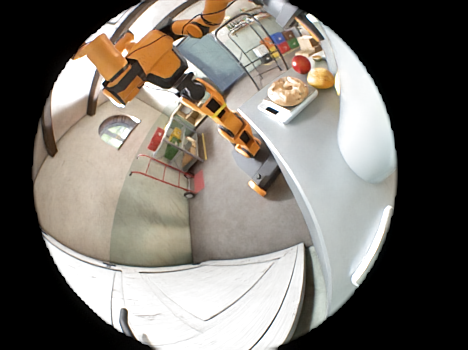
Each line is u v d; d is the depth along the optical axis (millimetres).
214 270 614
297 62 118
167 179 1828
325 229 73
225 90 2776
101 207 756
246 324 59
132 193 1198
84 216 516
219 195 1407
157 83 335
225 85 2751
